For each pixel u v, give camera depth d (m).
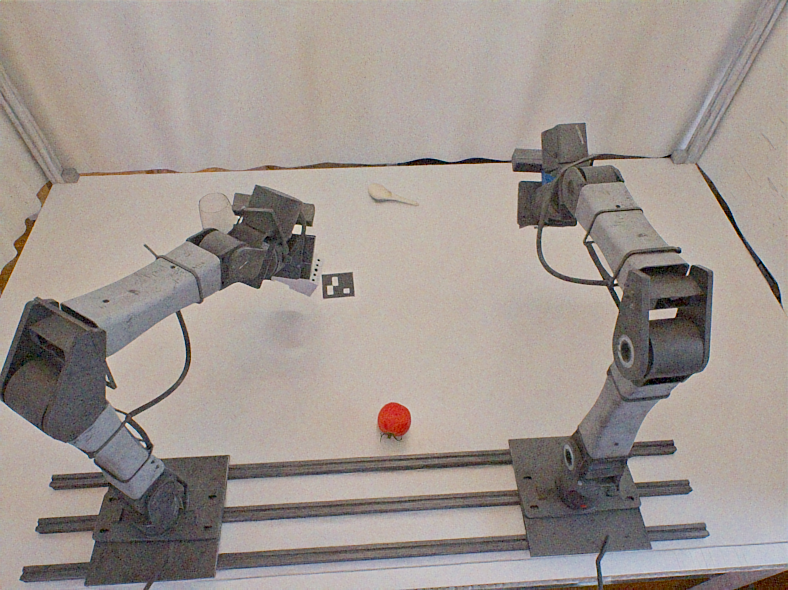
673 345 0.582
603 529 0.860
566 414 1.005
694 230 1.292
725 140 1.336
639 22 1.169
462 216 1.311
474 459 0.931
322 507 0.884
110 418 0.614
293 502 0.905
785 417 1.007
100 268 1.201
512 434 0.981
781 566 0.885
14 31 1.107
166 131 1.301
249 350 1.079
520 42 1.194
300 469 0.917
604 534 0.855
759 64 1.209
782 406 1.020
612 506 0.871
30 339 0.555
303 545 0.865
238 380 1.039
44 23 1.095
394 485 0.924
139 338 1.093
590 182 0.723
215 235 0.703
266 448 0.960
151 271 0.636
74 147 1.329
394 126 1.337
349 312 1.138
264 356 1.072
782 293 1.174
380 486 0.922
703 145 1.391
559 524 0.863
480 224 1.296
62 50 1.140
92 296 0.580
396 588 0.833
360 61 1.203
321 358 1.071
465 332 1.111
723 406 1.019
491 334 1.109
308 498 0.909
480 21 1.147
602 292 1.177
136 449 0.681
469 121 1.344
